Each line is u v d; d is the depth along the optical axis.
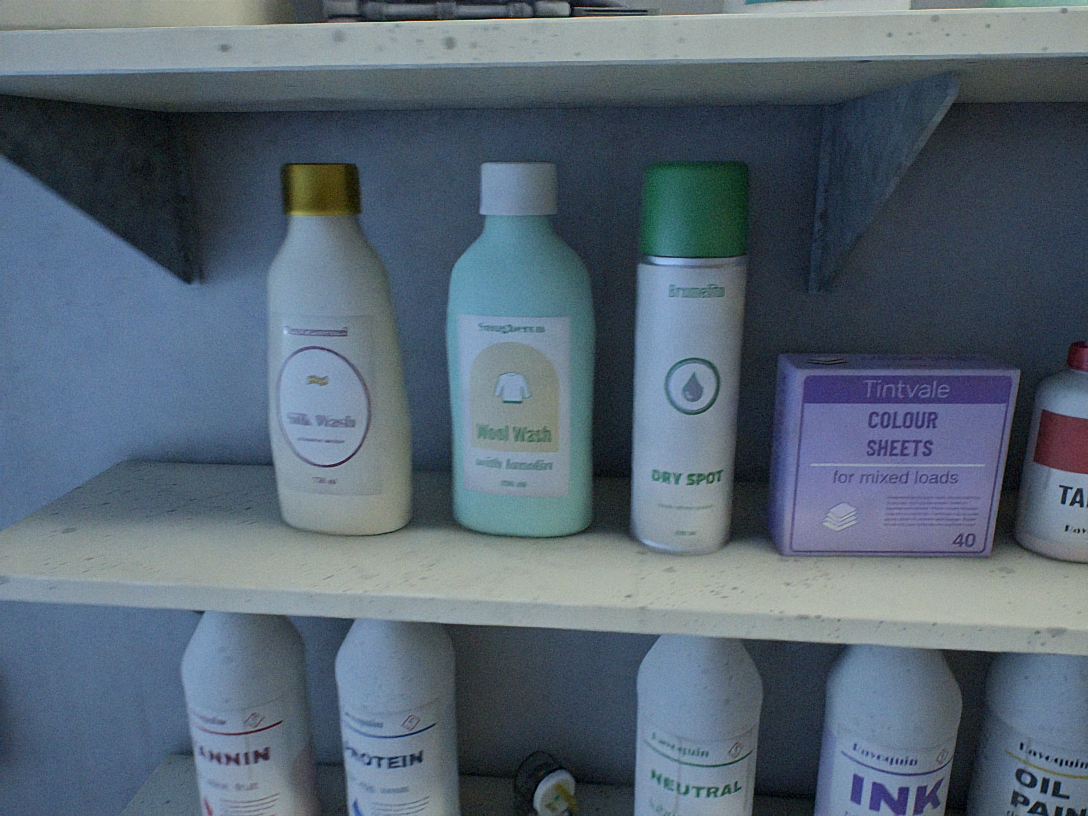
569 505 0.542
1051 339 0.595
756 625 0.459
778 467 0.524
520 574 0.499
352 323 0.512
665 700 0.565
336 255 0.504
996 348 0.601
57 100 0.490
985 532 0.511
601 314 0.624
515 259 0.501
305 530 0.559
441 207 0.614
